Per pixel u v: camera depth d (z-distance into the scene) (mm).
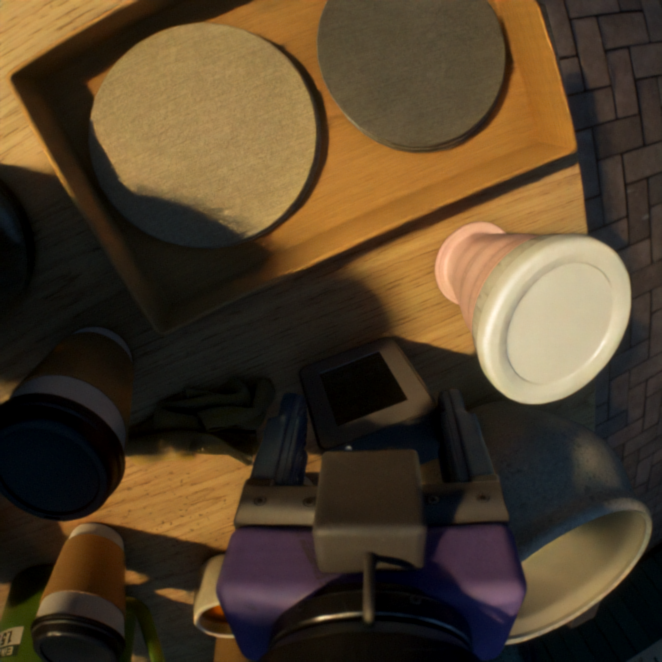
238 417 280
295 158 229
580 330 214
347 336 299
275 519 154
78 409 179
